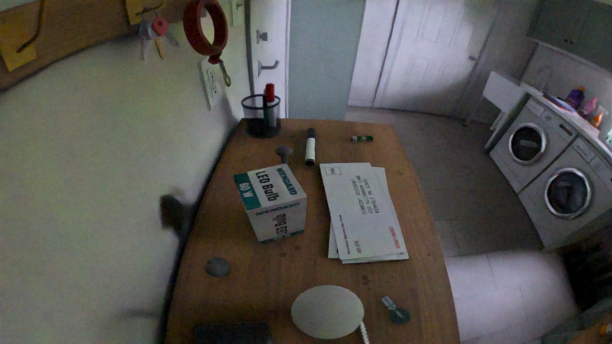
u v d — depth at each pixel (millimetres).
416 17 1453
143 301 199
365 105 2385
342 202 381
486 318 851
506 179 1696
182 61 262
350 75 1619
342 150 493
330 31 1296
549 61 1320
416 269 302
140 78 189
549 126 1165
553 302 837
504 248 1187
